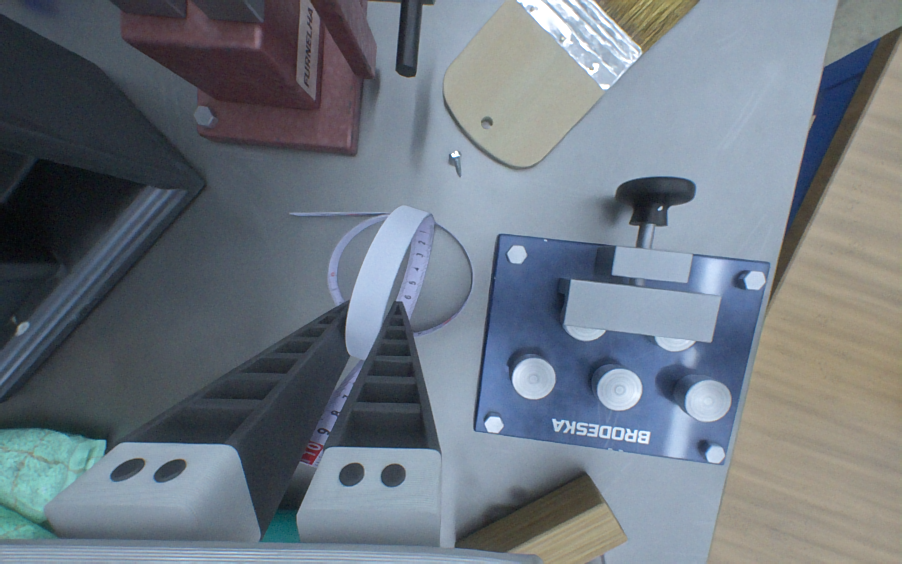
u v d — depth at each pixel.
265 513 0.072
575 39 0.177
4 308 0.195
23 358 0.213
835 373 0.255
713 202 0.188
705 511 0.210
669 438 0.194
